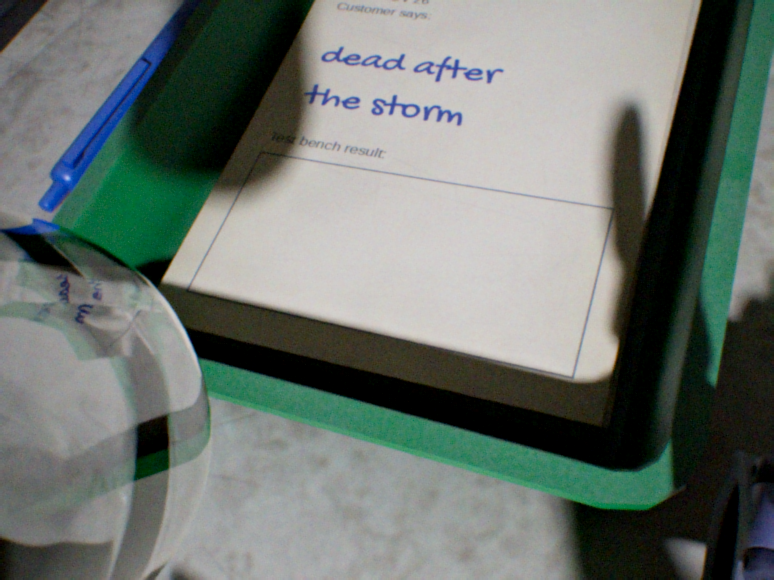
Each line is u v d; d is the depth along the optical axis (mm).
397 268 186
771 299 181
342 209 198
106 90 250
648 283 185
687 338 146
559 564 157
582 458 166
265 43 236
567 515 162
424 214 194
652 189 190
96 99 249
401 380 172
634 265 178
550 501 164
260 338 181
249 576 164
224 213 202
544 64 214
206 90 216
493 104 209
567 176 193
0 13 252
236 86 227
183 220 212
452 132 206
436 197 196
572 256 181
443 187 197
